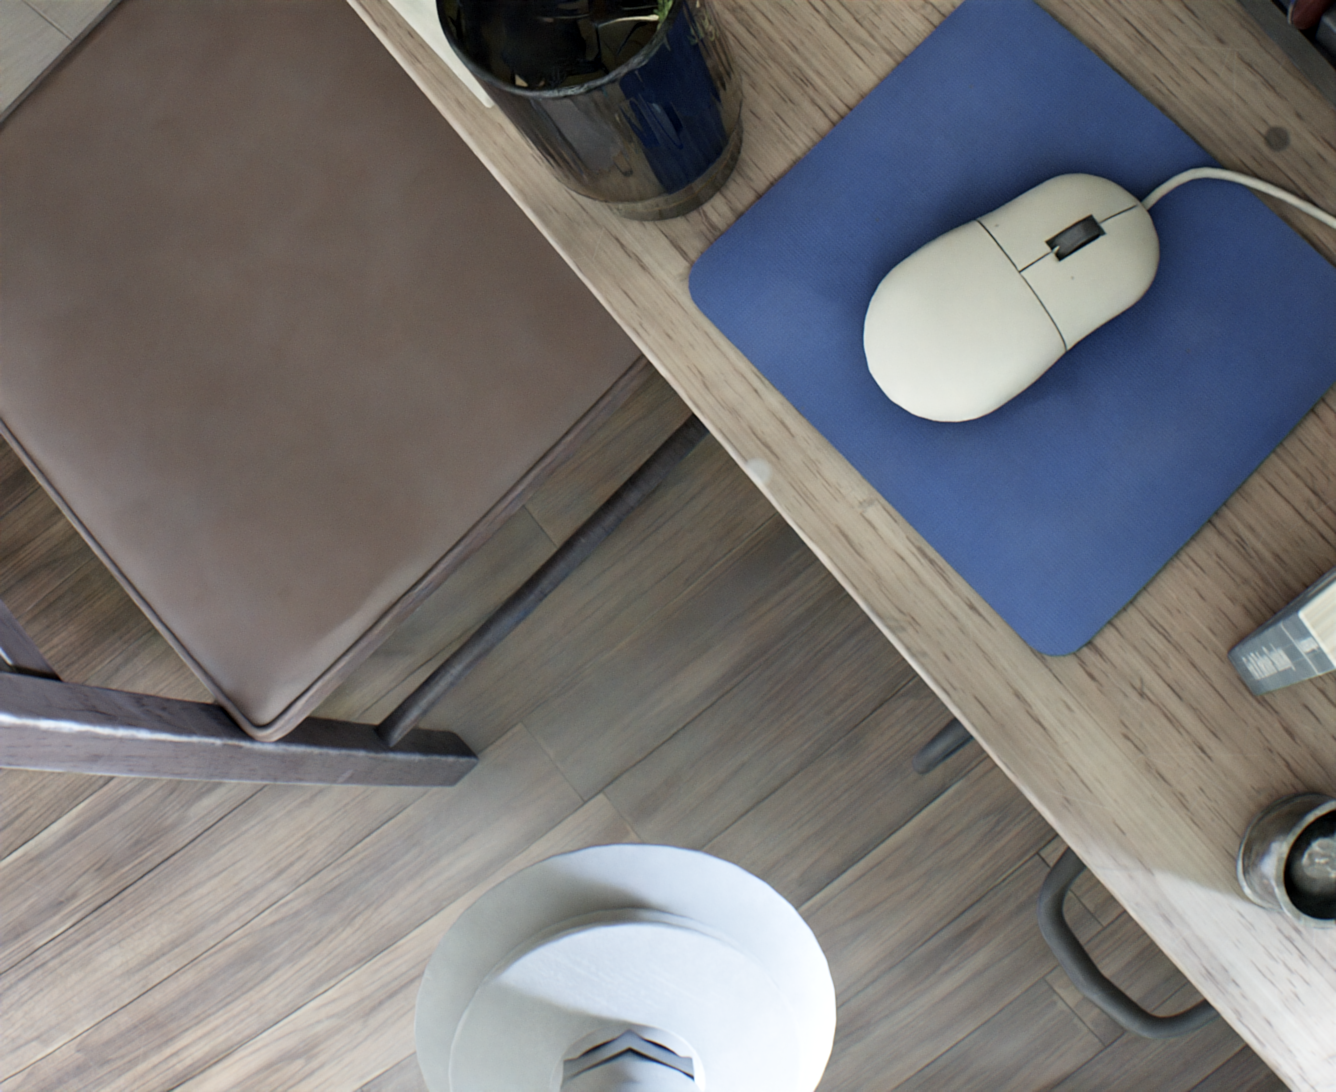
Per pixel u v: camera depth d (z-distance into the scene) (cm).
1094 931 115.9
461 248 101.6
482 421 97.5
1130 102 65.1
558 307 98.9
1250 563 57.7
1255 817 53.7
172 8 113.8
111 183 110.0
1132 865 54.6
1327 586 41.2
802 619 132.0
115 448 102.9
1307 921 44.1
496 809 132.4
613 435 142.0
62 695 79.4
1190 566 58.3
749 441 64.6
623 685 133.7
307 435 99.9
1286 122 63.4
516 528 141.1
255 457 100.2
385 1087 124.9
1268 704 55.5
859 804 125.1
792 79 69.7
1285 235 61.4
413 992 127.8
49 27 144.7
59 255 108.9
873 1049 116.8
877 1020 117.7
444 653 138.5
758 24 71.0
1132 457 60.1
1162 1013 111.4
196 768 91.5
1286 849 45.4
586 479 141.1
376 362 100.5
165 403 103.2
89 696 82.0
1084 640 58.0
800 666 130.6
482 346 99.1
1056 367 62.1
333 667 94.6
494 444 96.9
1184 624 57.5
